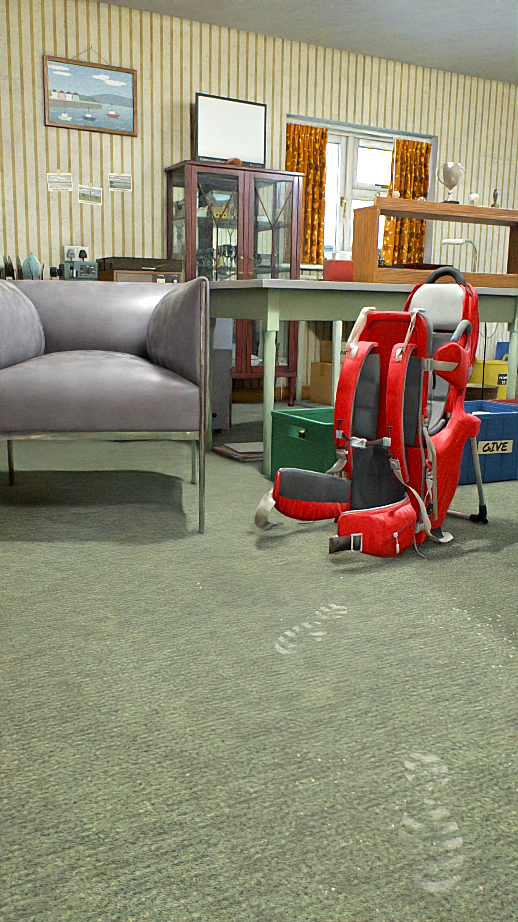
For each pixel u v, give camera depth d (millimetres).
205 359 2163
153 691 1324
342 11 4633
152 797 1038
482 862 926
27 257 4365
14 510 2471
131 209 4853
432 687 1355
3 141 4449
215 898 862
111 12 4596
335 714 1259
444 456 2203
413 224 5907
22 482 2863
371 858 929
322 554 2082
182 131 4915
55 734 1186
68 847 939
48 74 4487
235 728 1212
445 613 1690
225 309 3277
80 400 2141
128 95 4714
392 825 986
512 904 861
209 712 1258
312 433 2668
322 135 5405
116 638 1532
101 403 2147
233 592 1792
